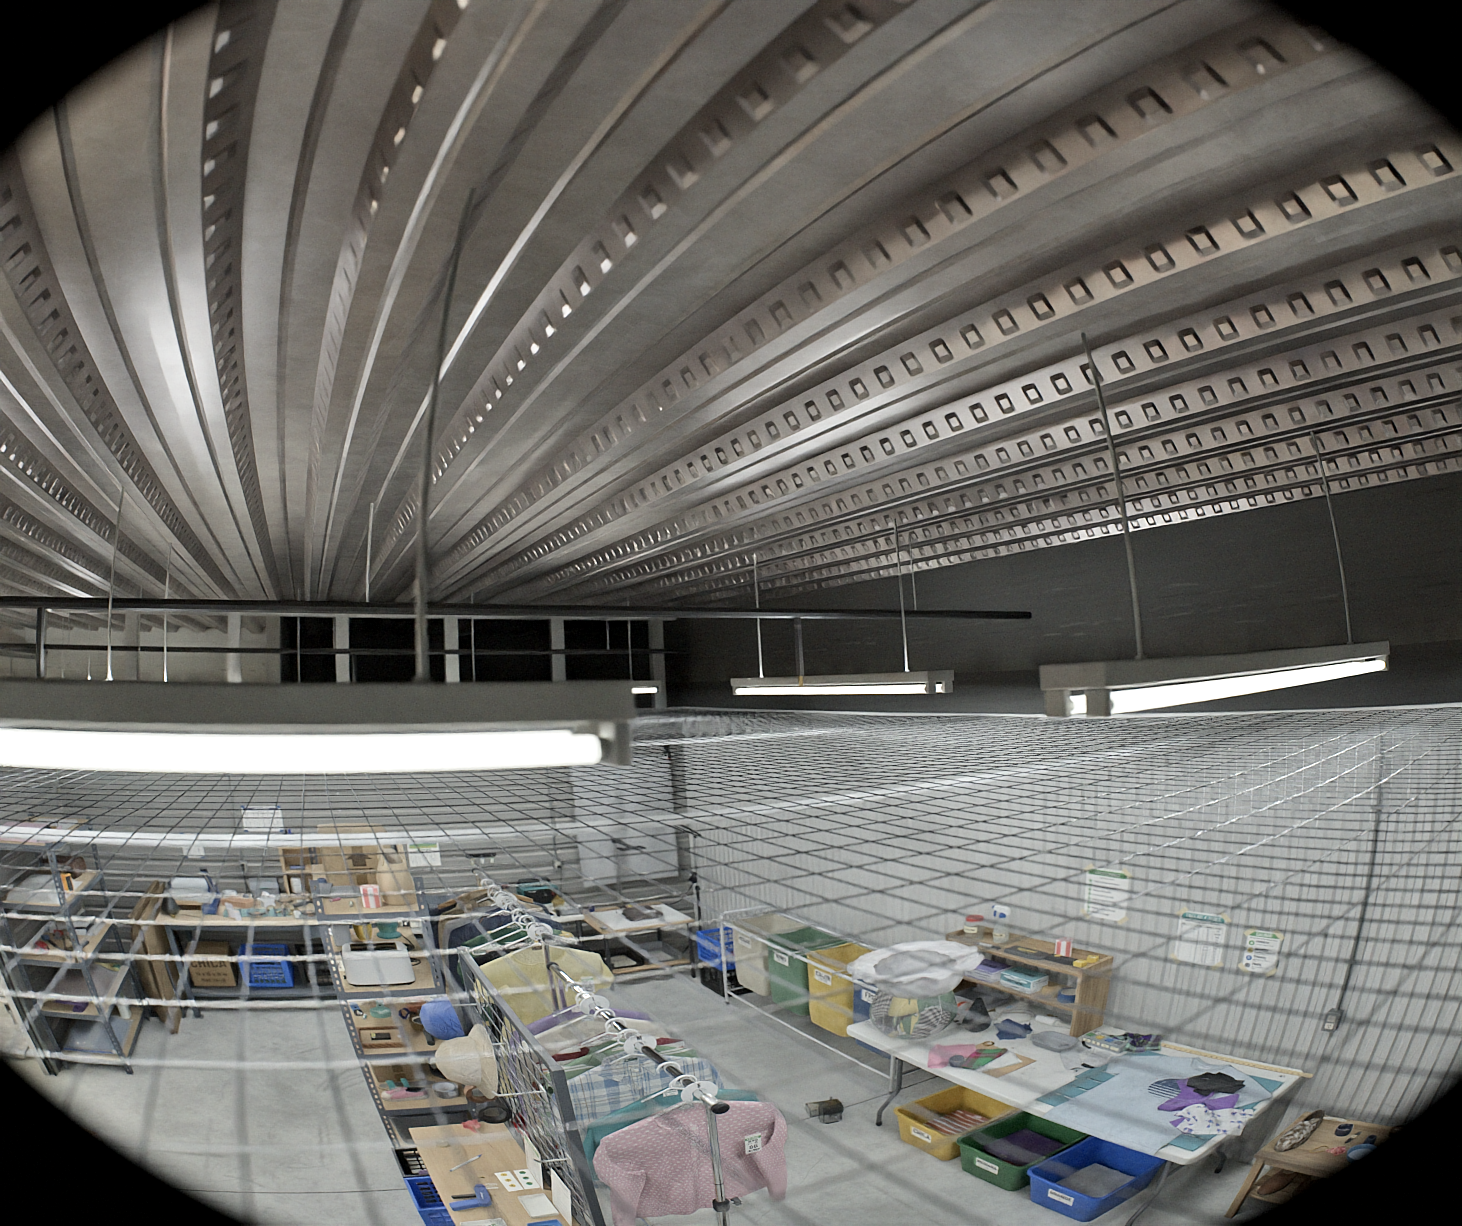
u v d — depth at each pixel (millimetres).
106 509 2133
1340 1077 1712
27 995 304
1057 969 2764
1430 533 1949
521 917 2731
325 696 549
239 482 1802
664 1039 2053
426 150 616
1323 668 1459
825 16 484
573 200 846
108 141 503
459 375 1422
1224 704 2656
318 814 4883
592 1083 1753
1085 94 595
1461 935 1554
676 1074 1568
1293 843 2230
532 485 2249
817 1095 3243
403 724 574
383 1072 2615
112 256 753
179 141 493
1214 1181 1785
